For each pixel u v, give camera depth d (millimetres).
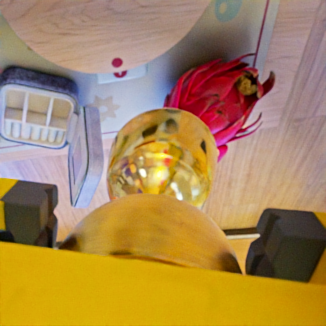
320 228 76
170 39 367
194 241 73
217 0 374
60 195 2065
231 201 2038
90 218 86
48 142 537
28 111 505
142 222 76
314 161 1712
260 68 441
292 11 381
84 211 2207
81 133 460
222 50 423
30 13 350
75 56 389
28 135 524
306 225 77
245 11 382
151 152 121
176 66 444
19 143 534
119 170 128
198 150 122
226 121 406
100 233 76
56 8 345
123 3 338
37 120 503
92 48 380
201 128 130
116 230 75
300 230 75
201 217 83
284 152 1667
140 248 68
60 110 502
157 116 130
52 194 90
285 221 78
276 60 431
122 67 398
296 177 1823
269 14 384
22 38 374
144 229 73
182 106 422
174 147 120
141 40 369
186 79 423
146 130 126
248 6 378
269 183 1877
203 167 123
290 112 1460
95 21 354
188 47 421
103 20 353
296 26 394
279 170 1781
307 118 1483
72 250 76
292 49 418
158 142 121
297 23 391
